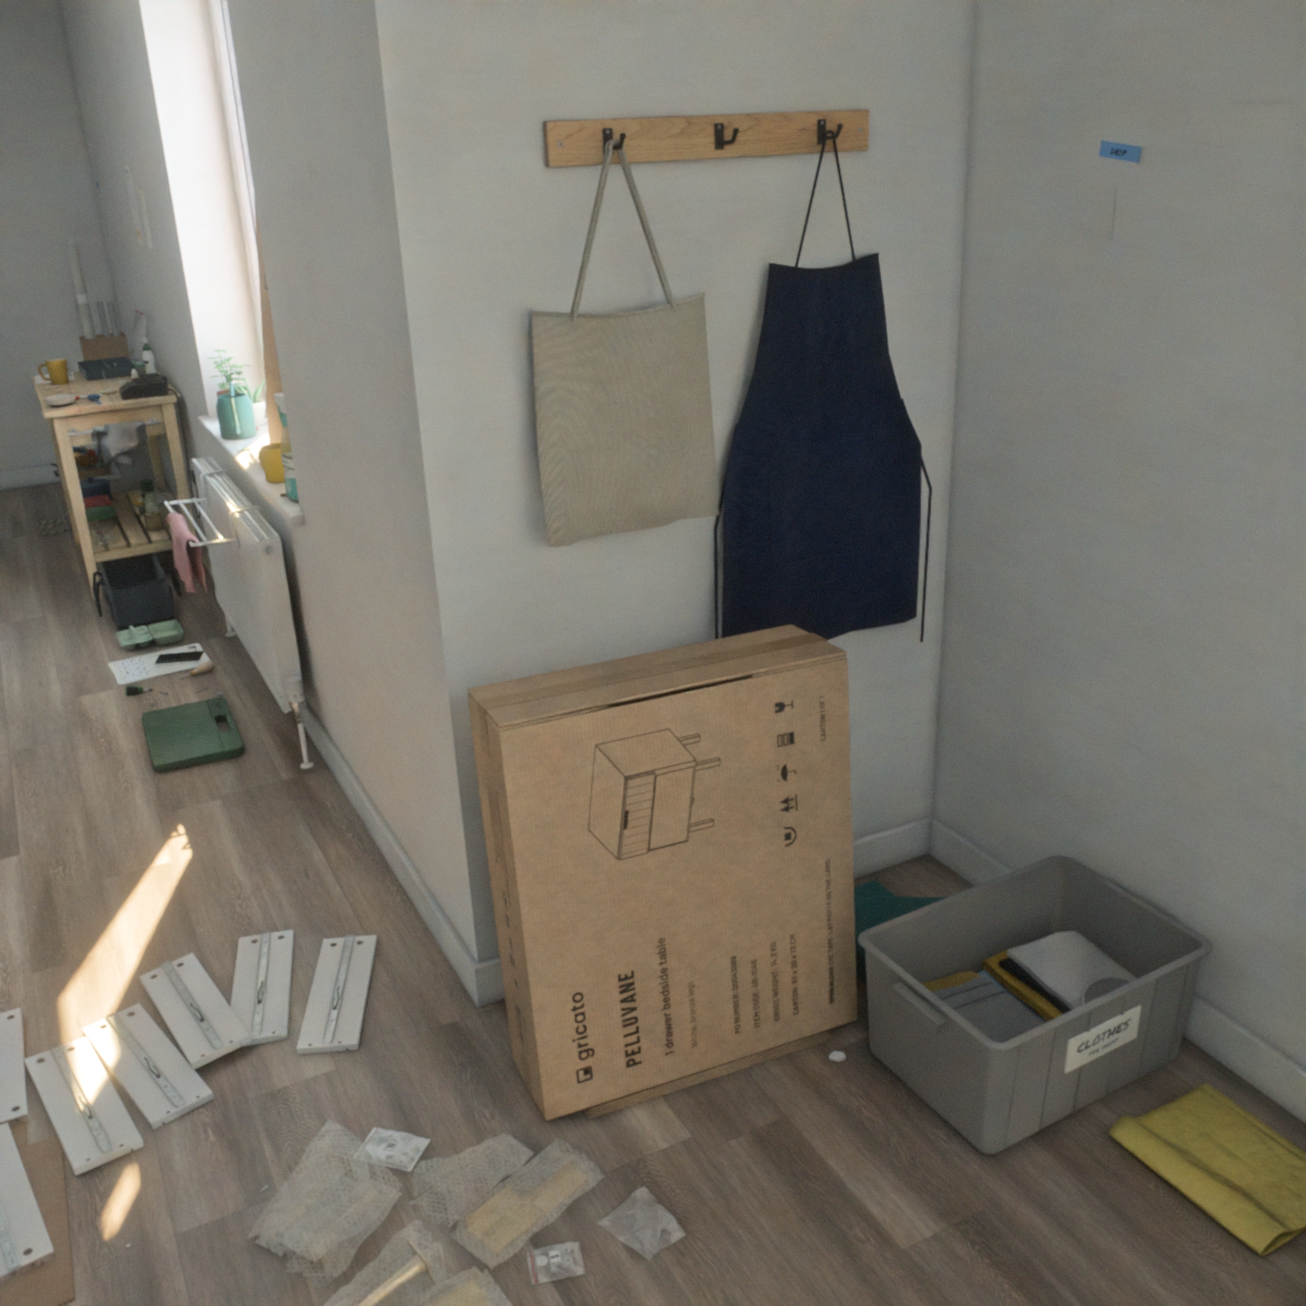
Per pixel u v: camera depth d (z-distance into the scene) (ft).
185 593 16.098
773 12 7.019
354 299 7.531
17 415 21.120
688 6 6.786
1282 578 6.531
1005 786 8.888
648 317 7.084
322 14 6.900
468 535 7.212
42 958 8.965
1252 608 6.735
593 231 6.767
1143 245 6.871
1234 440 6.616
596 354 6.984
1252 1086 7.354
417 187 6.448
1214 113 6.311
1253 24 6.020
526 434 7.173
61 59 19.745
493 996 8.313
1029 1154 6.947
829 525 8.187
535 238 6.821
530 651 7.648
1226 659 6.957
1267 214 6.170
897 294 8.024
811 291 7.579
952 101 7.742
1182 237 6.637
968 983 7.543
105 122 17.299
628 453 7.272
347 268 7.527
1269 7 5.929
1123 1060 7.271
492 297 6.820
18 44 19.419
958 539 8.785
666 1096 7.475
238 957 8.816
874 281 7.762
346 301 7.707
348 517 8.886
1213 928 7.443
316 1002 8.327
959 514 8.720
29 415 21.204
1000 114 7.599
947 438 8.600
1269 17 5.940
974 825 9.299
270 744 12.005
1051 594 8.079
